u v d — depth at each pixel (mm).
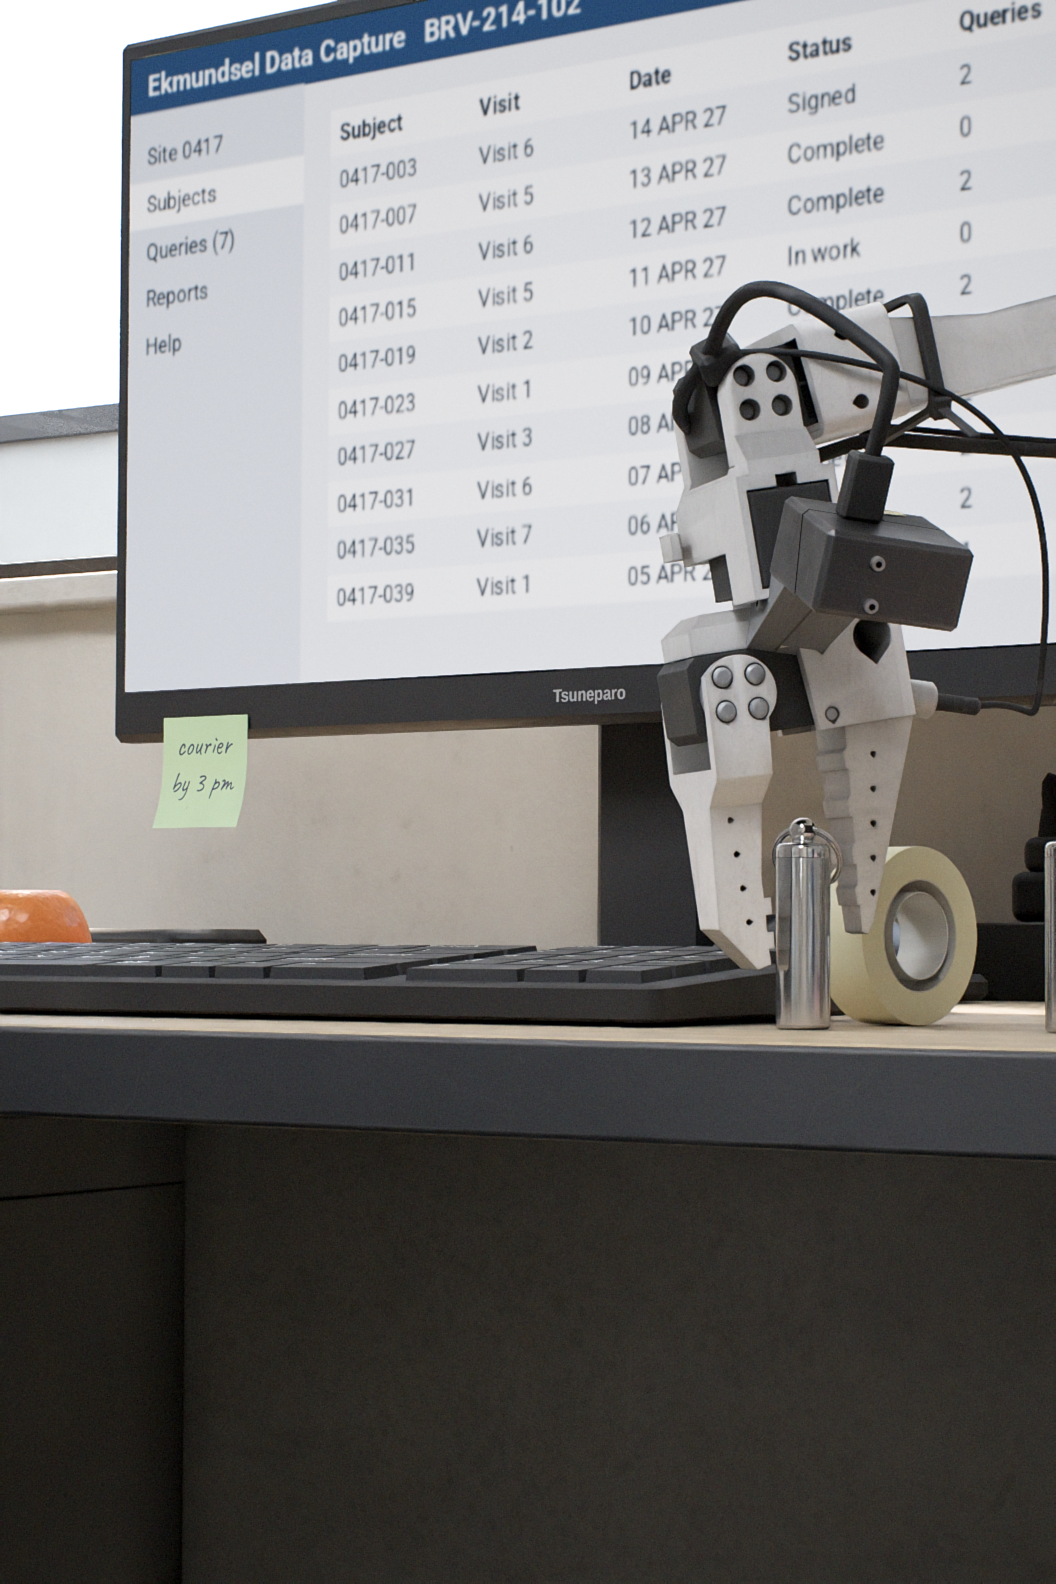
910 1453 1474
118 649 1542
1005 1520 1448
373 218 1461
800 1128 860
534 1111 905
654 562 1366
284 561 1484
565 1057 900
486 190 1425
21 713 1917
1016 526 1269
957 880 1043
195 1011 1079
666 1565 1540
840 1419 1494
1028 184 1271
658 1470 1545
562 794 1713
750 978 1041
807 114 1331
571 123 1400
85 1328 1652
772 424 963
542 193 1407
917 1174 1478
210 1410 1689
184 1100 971
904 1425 1477
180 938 1628
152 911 1858
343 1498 1642
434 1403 1614
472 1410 1602
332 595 1467
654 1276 1550
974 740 1586
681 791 991
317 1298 1655
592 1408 1565
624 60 1385
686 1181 1542
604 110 1390
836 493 960
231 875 1828
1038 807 1567
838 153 1322
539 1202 1586
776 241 1337
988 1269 1457
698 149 1361
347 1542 1640
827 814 999
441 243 1438
